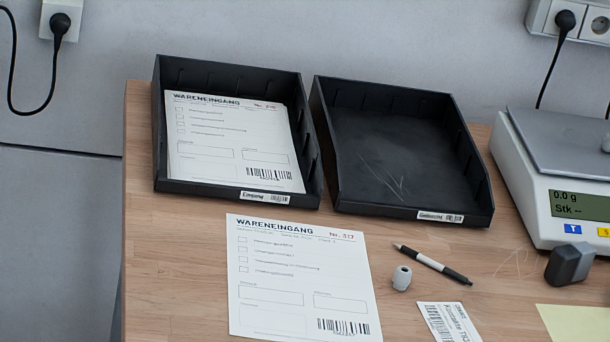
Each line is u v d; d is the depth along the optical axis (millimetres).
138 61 2292
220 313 1675
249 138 2081
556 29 2299
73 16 2181
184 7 2247
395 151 2152
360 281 1808
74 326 2588
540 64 2392
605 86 2434
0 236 2452
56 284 2527
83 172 2399
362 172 2065
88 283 2535
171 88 2184
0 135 2336
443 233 1971
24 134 2341
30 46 2249
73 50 2264
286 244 1852
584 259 1897
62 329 2588
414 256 1884
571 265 1882
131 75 2305
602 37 2319
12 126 2329
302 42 2311
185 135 2046
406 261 1879
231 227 1861
